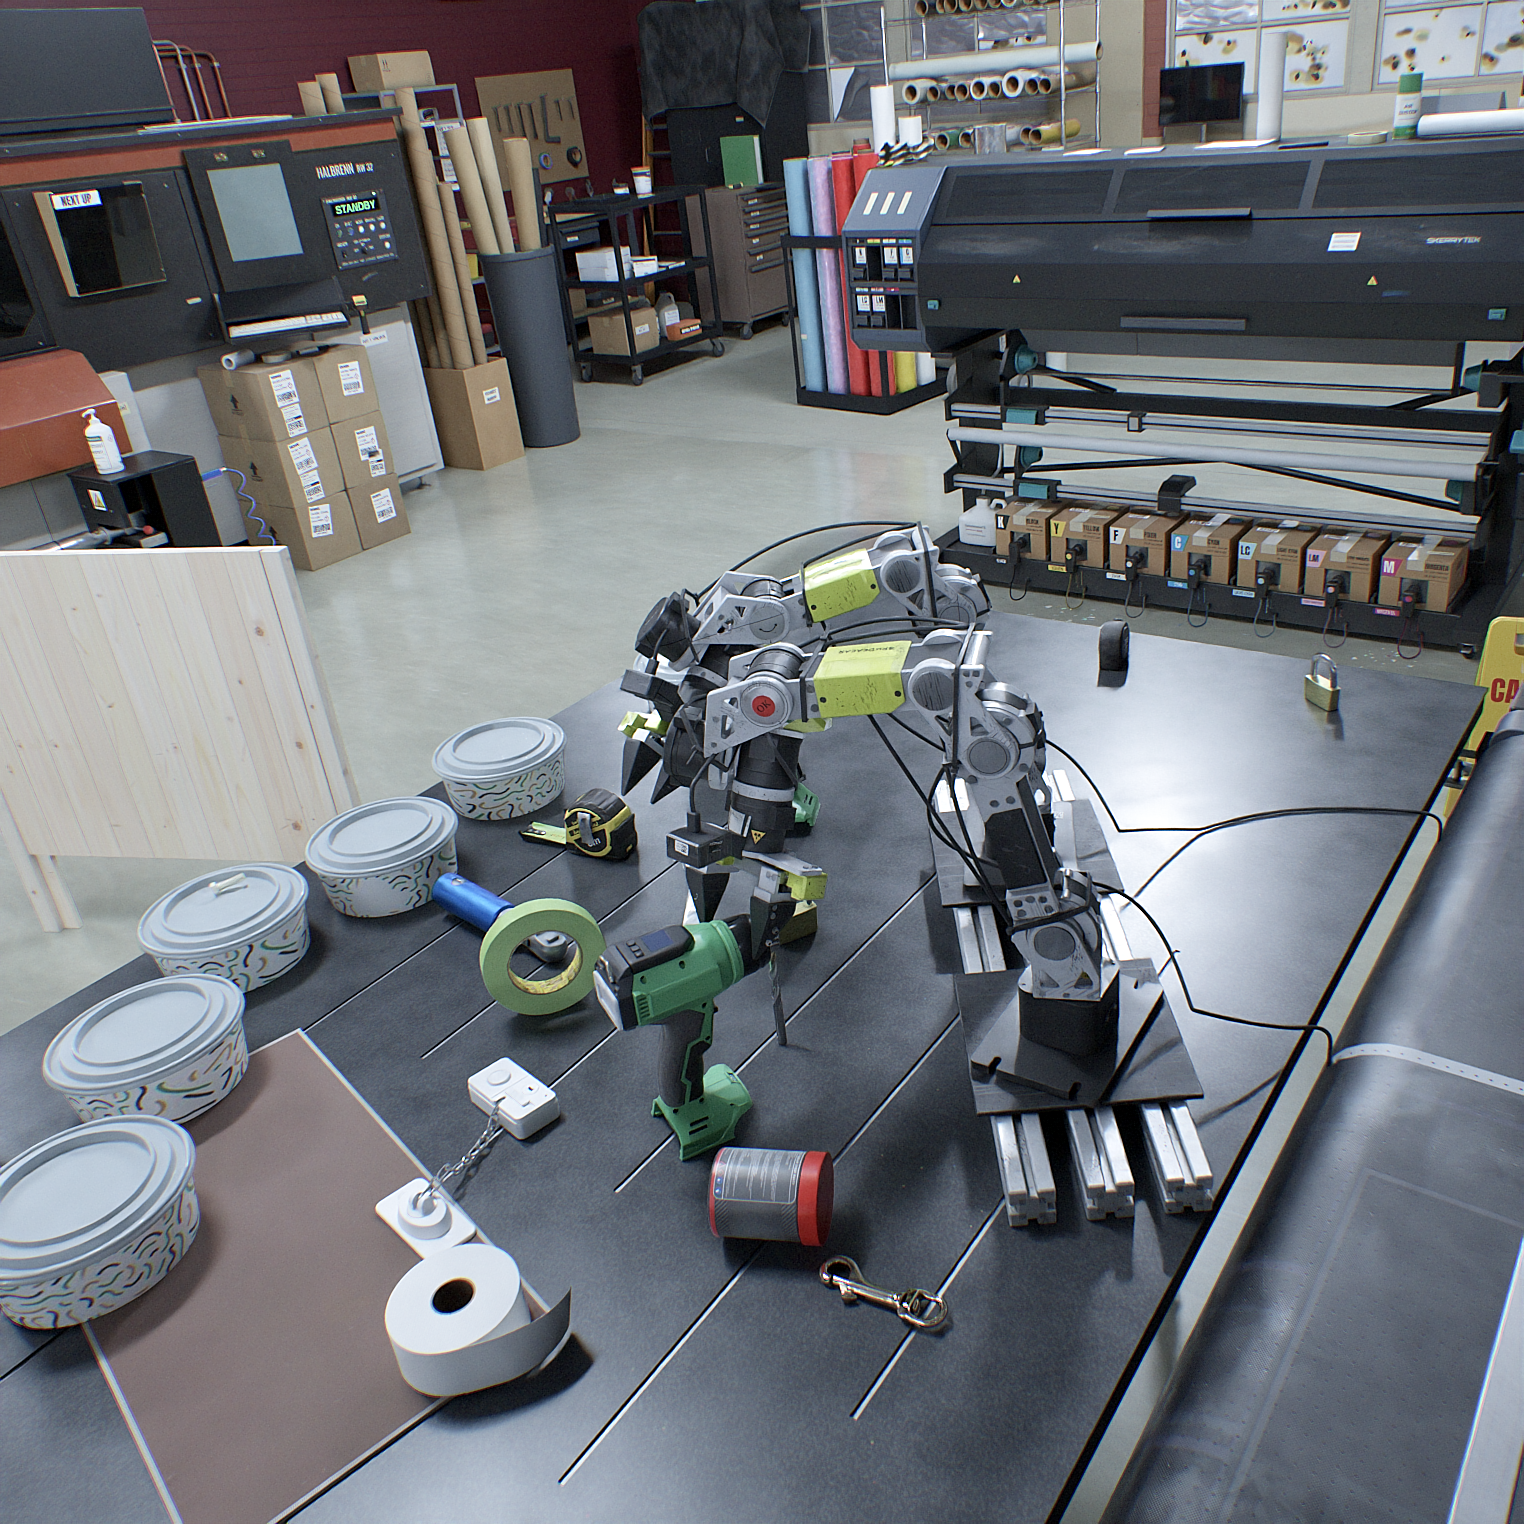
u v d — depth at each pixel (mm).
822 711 1173
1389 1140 1217
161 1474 1034
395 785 4022
